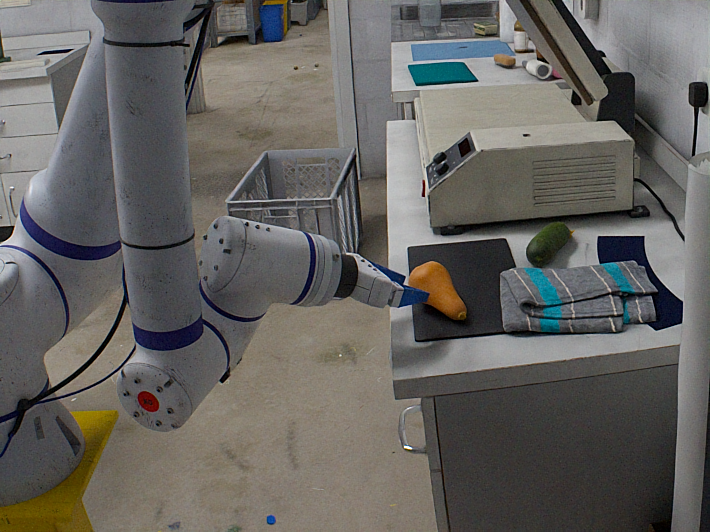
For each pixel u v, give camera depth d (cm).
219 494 189.9
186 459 201.4
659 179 185.3
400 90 227.0
